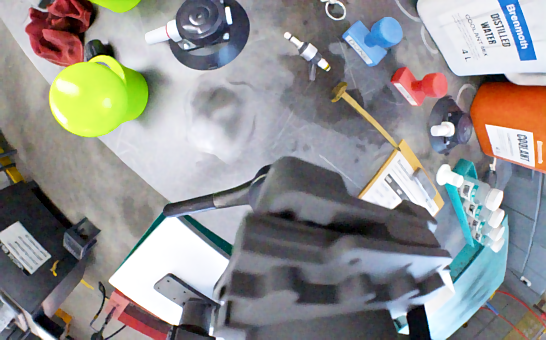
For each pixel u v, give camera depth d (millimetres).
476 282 478
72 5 144
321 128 265
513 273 633
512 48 118
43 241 830
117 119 169
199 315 282
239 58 228
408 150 286
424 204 325
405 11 221
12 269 503
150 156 251
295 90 247
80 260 1024
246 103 246
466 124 238
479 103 255
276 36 224
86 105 131
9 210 678
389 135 279
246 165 270
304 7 214
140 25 195
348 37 217
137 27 196
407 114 272
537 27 70
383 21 159
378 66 246
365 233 51
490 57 160
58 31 140
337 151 277
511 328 609
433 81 184
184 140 251
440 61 249
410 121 276
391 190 303
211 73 230
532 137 159
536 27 71
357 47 222
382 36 168
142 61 212
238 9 199
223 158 264
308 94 250
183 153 255
